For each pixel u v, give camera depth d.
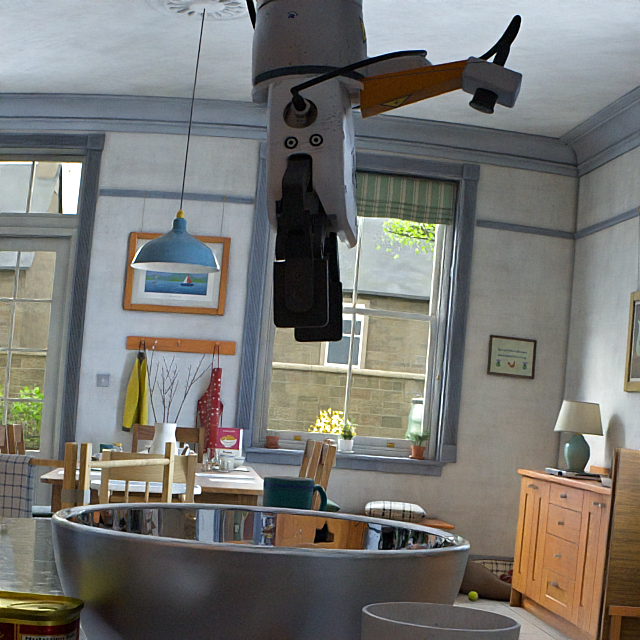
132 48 6.198
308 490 1.964
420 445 8.290
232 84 6.986
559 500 6.797
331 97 0.676
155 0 5.311
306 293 0.684
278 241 0.680
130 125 7.543
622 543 5.621
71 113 7.442
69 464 3.123
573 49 5.716
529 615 7.427
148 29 5.831
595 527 6.169
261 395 8.147
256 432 8.190
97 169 7.563
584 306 7.935
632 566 5.649
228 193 7.752
